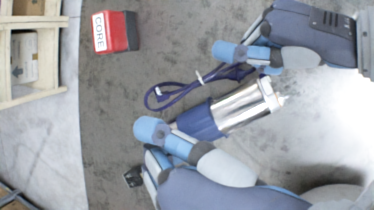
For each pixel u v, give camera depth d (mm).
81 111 478
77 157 1845
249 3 337
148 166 170
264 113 319
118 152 467
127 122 445
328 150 341
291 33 192
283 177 372
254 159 382
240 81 355
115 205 504
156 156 167
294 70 336
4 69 1211
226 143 392
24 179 2256
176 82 387
